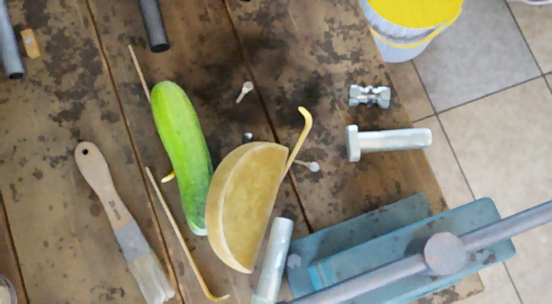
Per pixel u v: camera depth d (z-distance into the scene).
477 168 1.471
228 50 0.627
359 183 0.594
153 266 0.561
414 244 0.337
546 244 1.426
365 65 0.625
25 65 0.619
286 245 0.542
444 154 1.478
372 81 0.621
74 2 0.638
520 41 1.557
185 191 0.553
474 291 0.569
